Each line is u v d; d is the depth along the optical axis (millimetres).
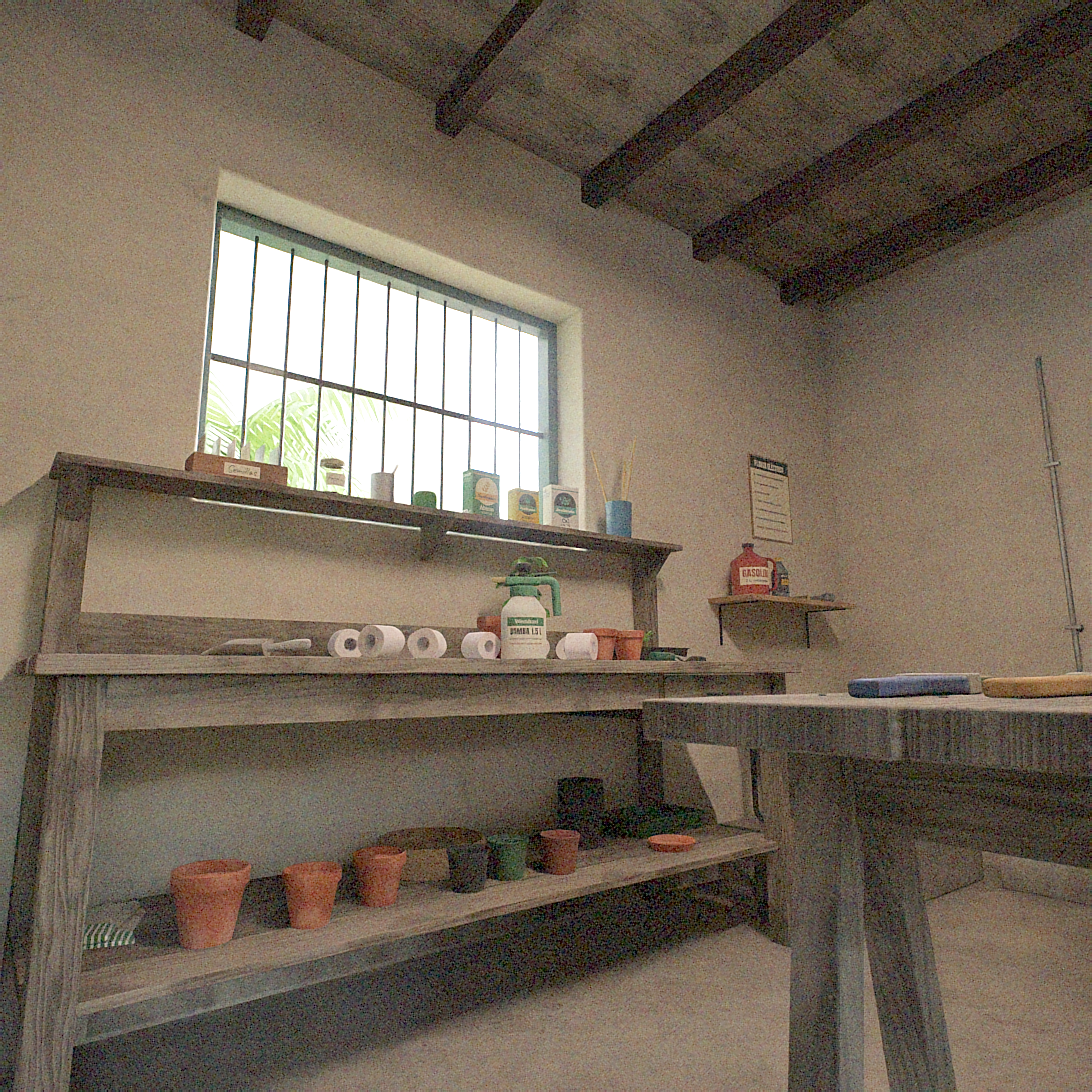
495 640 1941
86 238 1929
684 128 2693
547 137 2886
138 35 2088
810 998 533
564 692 1874
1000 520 3329
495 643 1939
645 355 3213
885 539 3747
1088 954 2177
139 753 1830
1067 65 2559
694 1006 1850
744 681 2314
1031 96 2696
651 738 552
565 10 2213
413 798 2254
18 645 1713
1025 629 3204
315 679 1492
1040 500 3211
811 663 3629
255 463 1956
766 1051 1626
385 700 1576
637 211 3324
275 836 1996
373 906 1677
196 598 1963
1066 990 1930
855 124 2828
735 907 2639
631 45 2467
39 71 1919
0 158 1837
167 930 1537
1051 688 537
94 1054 1631
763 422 3683
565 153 2975
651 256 3338
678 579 3130
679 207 3322
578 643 1984
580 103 2716
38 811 1631
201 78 2181
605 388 3030
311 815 2062
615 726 2793
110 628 1811
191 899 1425
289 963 1392
